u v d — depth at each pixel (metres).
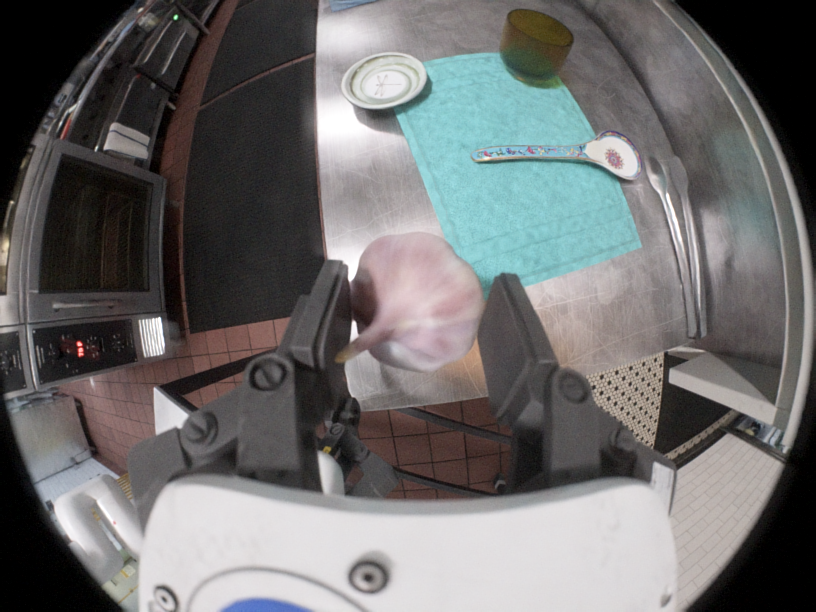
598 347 0.264
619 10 0.150
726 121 0.103
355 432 0.187
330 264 0.086
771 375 0.097
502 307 0.084
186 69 1.270
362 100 0.260
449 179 0.267
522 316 0.074
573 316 0.266
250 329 1.265
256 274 1.238
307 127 1.181
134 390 1.415
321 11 0.272
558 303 0.267
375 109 0.275
